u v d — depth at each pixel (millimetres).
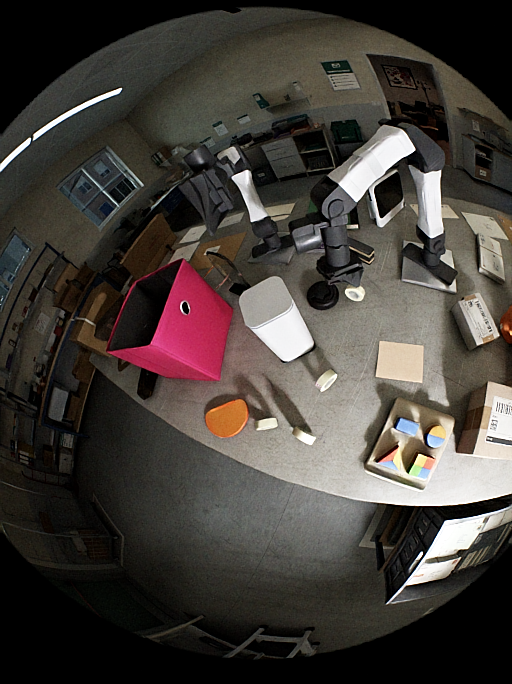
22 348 1568
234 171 400
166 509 1209
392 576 221
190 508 1156
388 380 429
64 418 2183
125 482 1497
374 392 433
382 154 216
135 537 1115
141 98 1459
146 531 1132
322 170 2442
